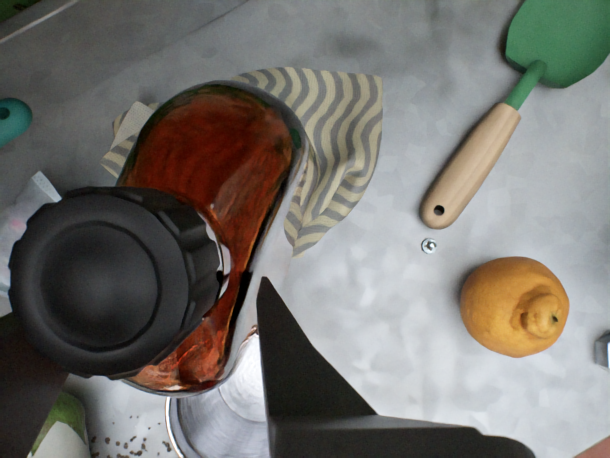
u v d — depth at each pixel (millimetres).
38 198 349
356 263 371
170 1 346
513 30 378
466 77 385
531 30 382
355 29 391
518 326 298
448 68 386
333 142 374
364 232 373
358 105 372
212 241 90
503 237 371
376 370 362
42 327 76
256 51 390
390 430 50
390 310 367
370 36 390
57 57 338
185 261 75
